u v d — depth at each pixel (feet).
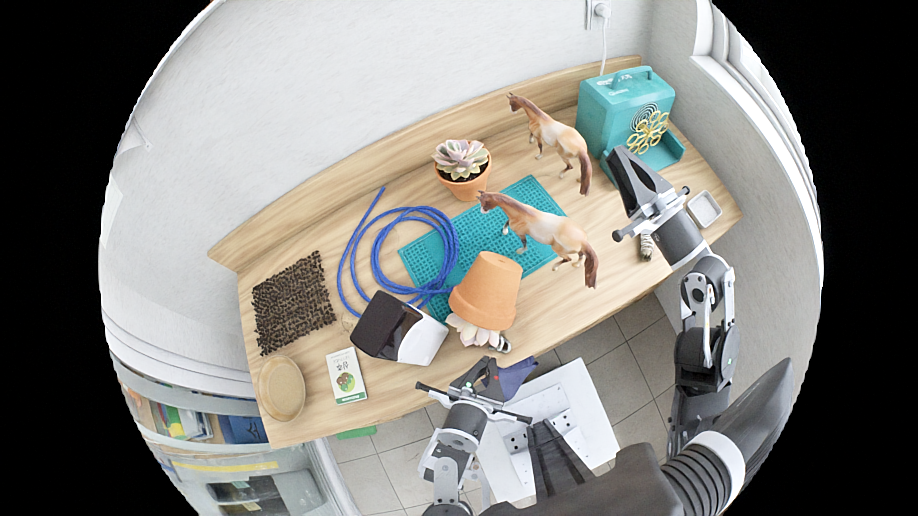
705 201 1.832
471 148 1.799
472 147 1.796
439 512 0.939
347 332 1.975
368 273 2.103
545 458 1.232
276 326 2.053
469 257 2.007
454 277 1.976
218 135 1.370
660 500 0.307
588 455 2.269
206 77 0.995
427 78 1.777
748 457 0.261
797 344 1.209
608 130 1.784
